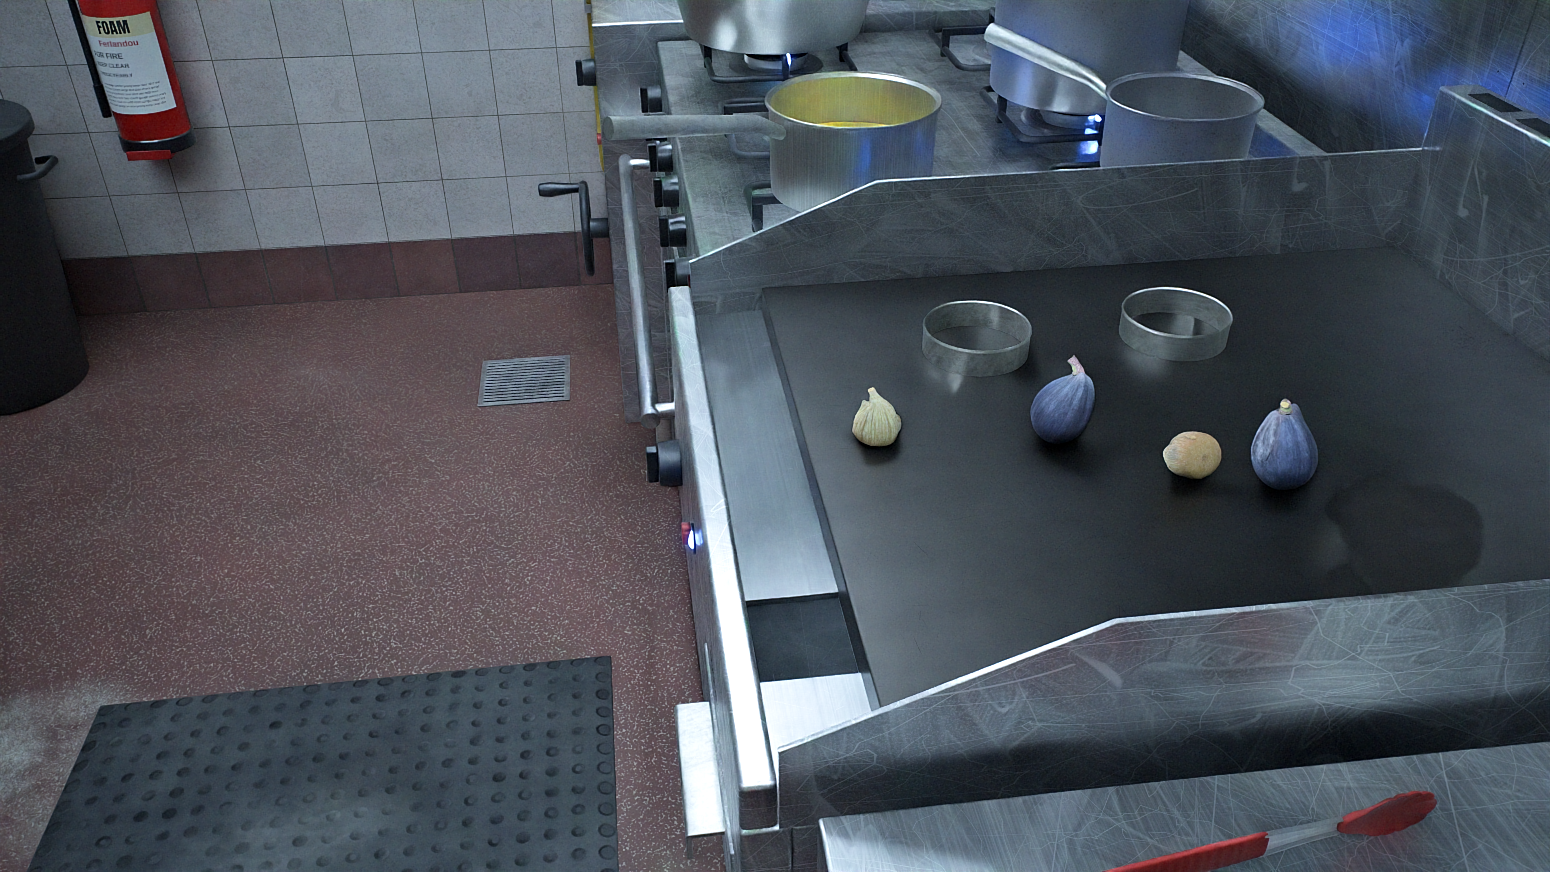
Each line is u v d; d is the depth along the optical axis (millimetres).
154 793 1826
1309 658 682
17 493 2471
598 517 2393
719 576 830
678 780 1850
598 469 2528
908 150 1256
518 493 2460
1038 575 837
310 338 2996
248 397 2770
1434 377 1051
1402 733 727
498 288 3201
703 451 955
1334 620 669
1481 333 1114
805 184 1275
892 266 1209
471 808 1797
